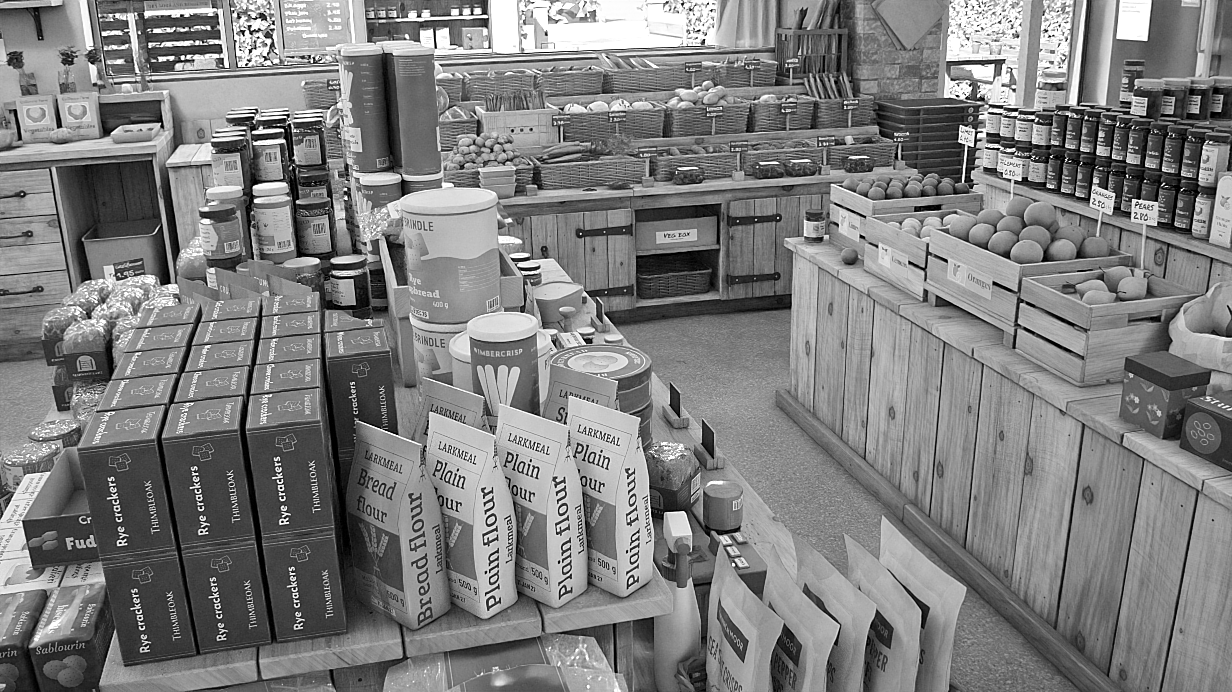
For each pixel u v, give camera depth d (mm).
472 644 1084
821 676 1124
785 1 5625
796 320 3824
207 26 10117
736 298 4973
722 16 5610
